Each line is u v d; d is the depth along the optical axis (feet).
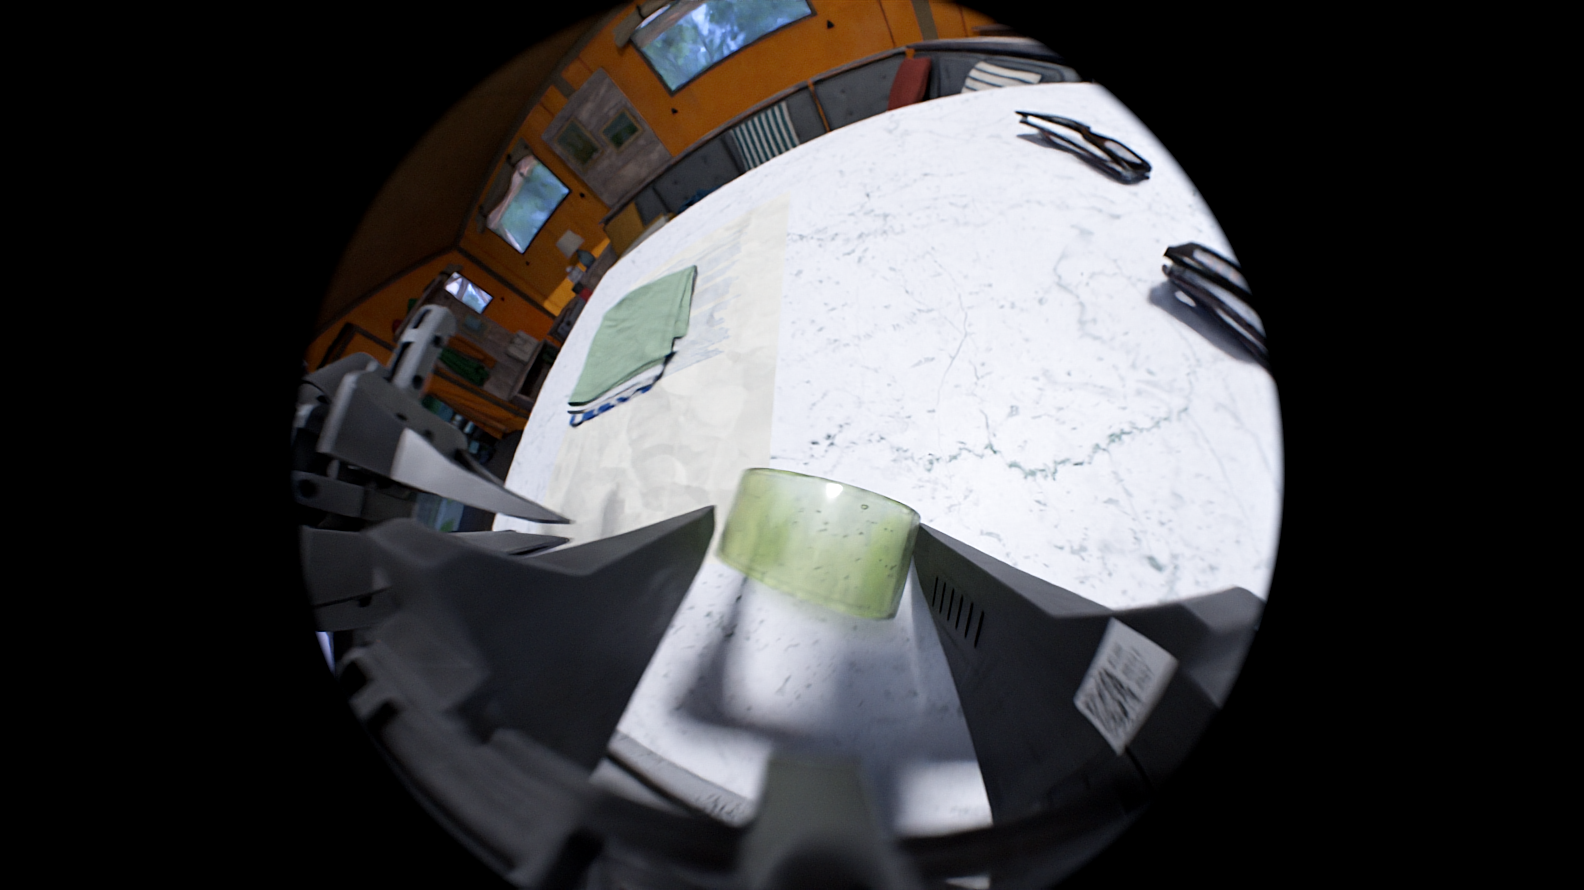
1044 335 0.335
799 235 0.725
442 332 0.246
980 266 0.423
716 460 0.538
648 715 0.410
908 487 0.363
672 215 5.466
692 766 0.344
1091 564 0.234
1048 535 0.267
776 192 0.965
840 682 0.314
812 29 2.655
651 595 0.209
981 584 0.185
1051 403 0.307
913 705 0.269
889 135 0.809
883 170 0.696
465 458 0.282
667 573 0.229
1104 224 0.320
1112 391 0.269
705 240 1.064
